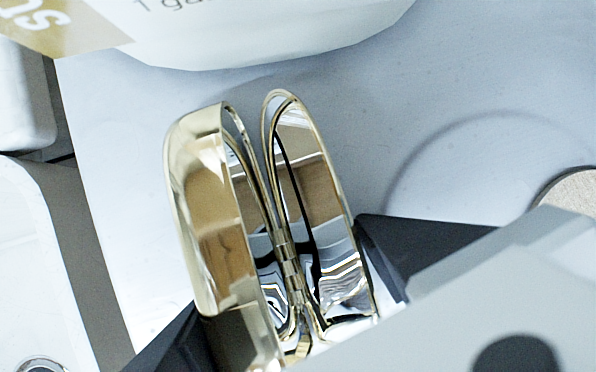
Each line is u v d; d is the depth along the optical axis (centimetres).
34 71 17.5
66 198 17.7
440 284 5.3
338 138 13.3
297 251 12.4
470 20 14.1
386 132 13.5
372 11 10.3
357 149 13.3
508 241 5.5
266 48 11.0
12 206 25.7
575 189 13.6
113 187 12.4
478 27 14.1
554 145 14.1
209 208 9.6
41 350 42.8
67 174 19.5
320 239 11.4
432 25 13.9
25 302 43.1
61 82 12.5
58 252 15.7
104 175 12.4
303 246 12.1
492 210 13.7
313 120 10.8
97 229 12.3
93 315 16.7
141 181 12.5
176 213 9.8
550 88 14.2
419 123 13.6
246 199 10.6
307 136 11.0
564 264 5.1
